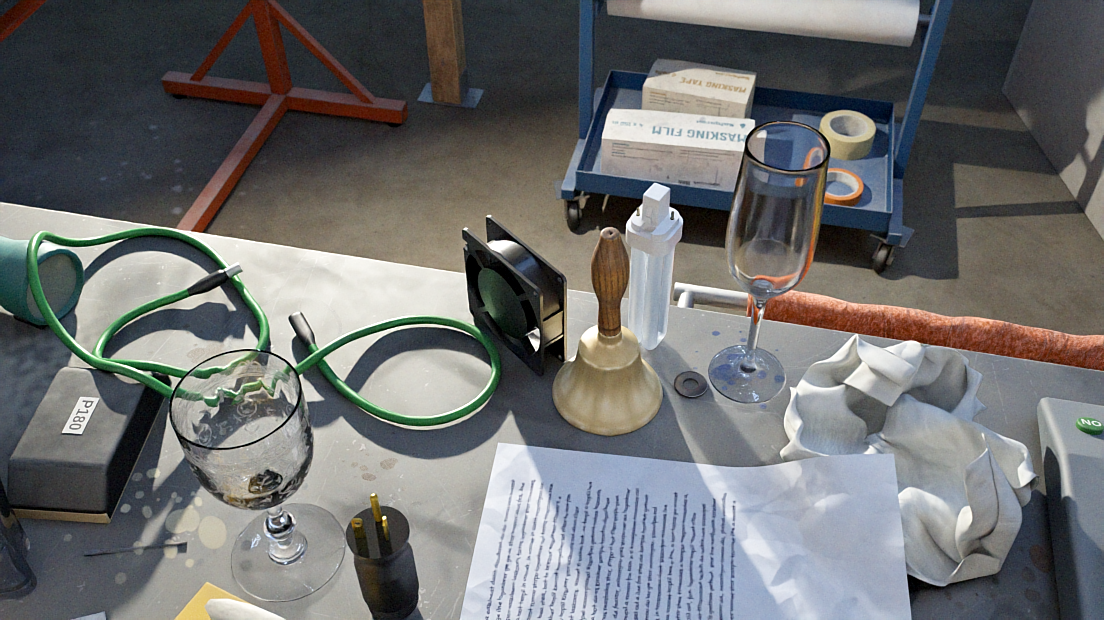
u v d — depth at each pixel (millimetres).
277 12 2411
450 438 772
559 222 2308
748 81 2257
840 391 756
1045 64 2417
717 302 916
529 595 681
